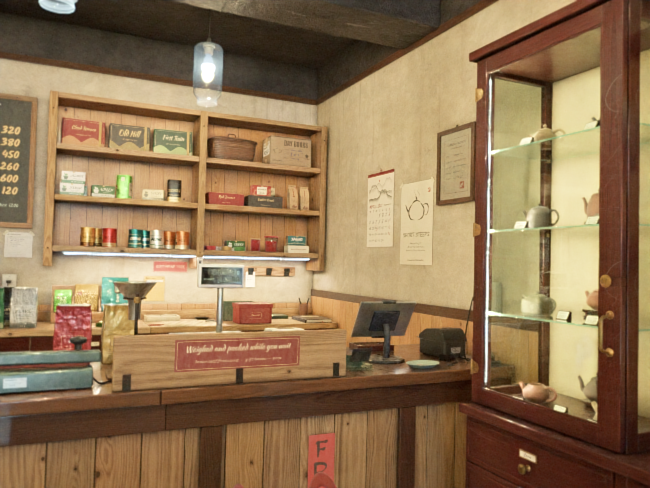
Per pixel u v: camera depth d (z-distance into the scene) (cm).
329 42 380.1
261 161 411.0
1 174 342.5
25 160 348.0
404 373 212.4
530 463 174.6
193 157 369.1
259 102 412.5
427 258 294.9
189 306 387.5
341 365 203.5
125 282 204.3
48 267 353.2
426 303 294.8
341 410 202.9
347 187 381.0
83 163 361.6
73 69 361.4
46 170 353.8
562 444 161.2
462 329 266.1
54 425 164.6
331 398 201.4
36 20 352.8
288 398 194.6
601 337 151.9
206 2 269.0
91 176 363.4
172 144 372.4
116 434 171.5
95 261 364.5
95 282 364.3
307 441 199.8
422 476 219.2
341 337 203.7
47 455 165.7
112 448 173.2
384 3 278.2
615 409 151.5
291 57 409.9
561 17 170.3
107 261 367.5
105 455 172.3
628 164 153.1
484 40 261.3
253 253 384.6
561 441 161.6
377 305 234.7
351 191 375.6
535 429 171.5
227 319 379.4
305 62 419.5
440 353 247.9
